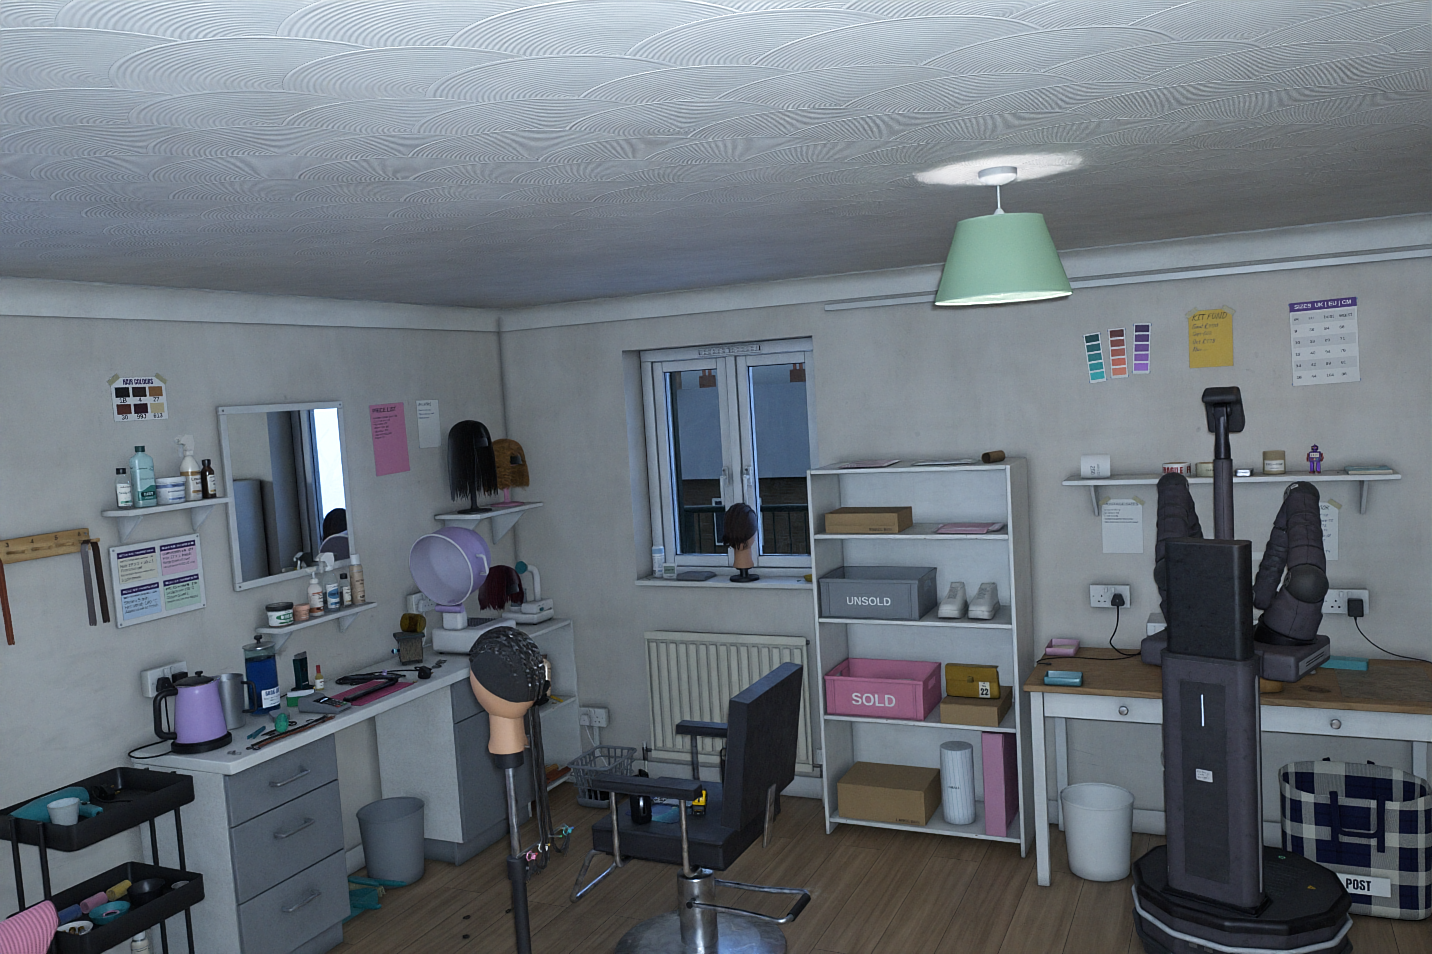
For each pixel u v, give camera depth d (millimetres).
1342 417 4002
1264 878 3426
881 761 4851
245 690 4058
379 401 4720
